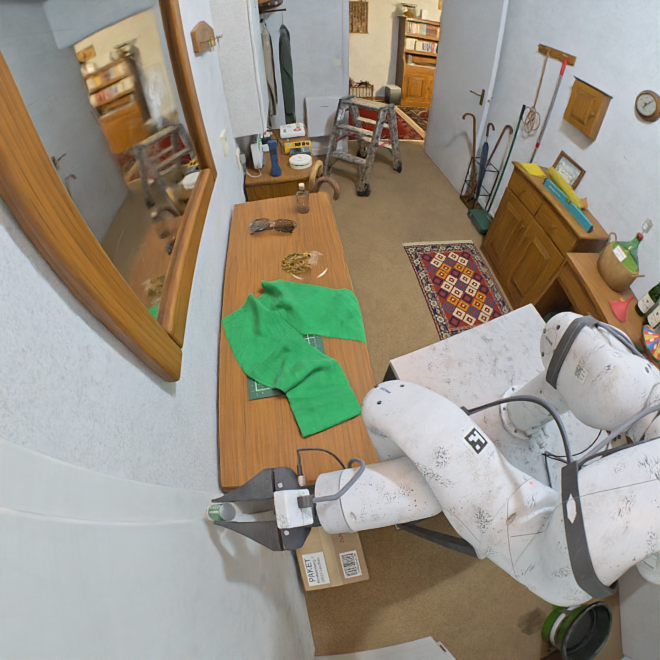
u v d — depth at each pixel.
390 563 1.082
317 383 0.606
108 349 0.279
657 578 0.071
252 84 0.872
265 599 0.516
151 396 0.361
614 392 0.200
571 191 1.145
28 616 0.052
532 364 0.606
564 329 0.308
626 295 0.962
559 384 0.299
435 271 1.959
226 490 0.509
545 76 1.054
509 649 0.688
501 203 1.672
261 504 0.779
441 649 0.684
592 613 0.584
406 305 1.820
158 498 0.293
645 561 0.087
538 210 1.350
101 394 0.253
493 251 1.899
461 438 0.244
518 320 0.670
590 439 0.493
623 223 0.959
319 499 0.239
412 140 3.144
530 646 0.662
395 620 0.912
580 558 0.088
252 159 1.342
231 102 0.922
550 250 1.320
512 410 0.523
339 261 0.796
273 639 0.449
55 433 0.172
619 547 0.073
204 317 0.631
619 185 0.902
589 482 0.118
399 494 0.261
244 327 0.687
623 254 0.854
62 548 0.113
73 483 0.164
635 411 0.189
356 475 0.263
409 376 0.606
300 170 1.251
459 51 1.610
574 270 1.059
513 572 0.152
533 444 0.509
